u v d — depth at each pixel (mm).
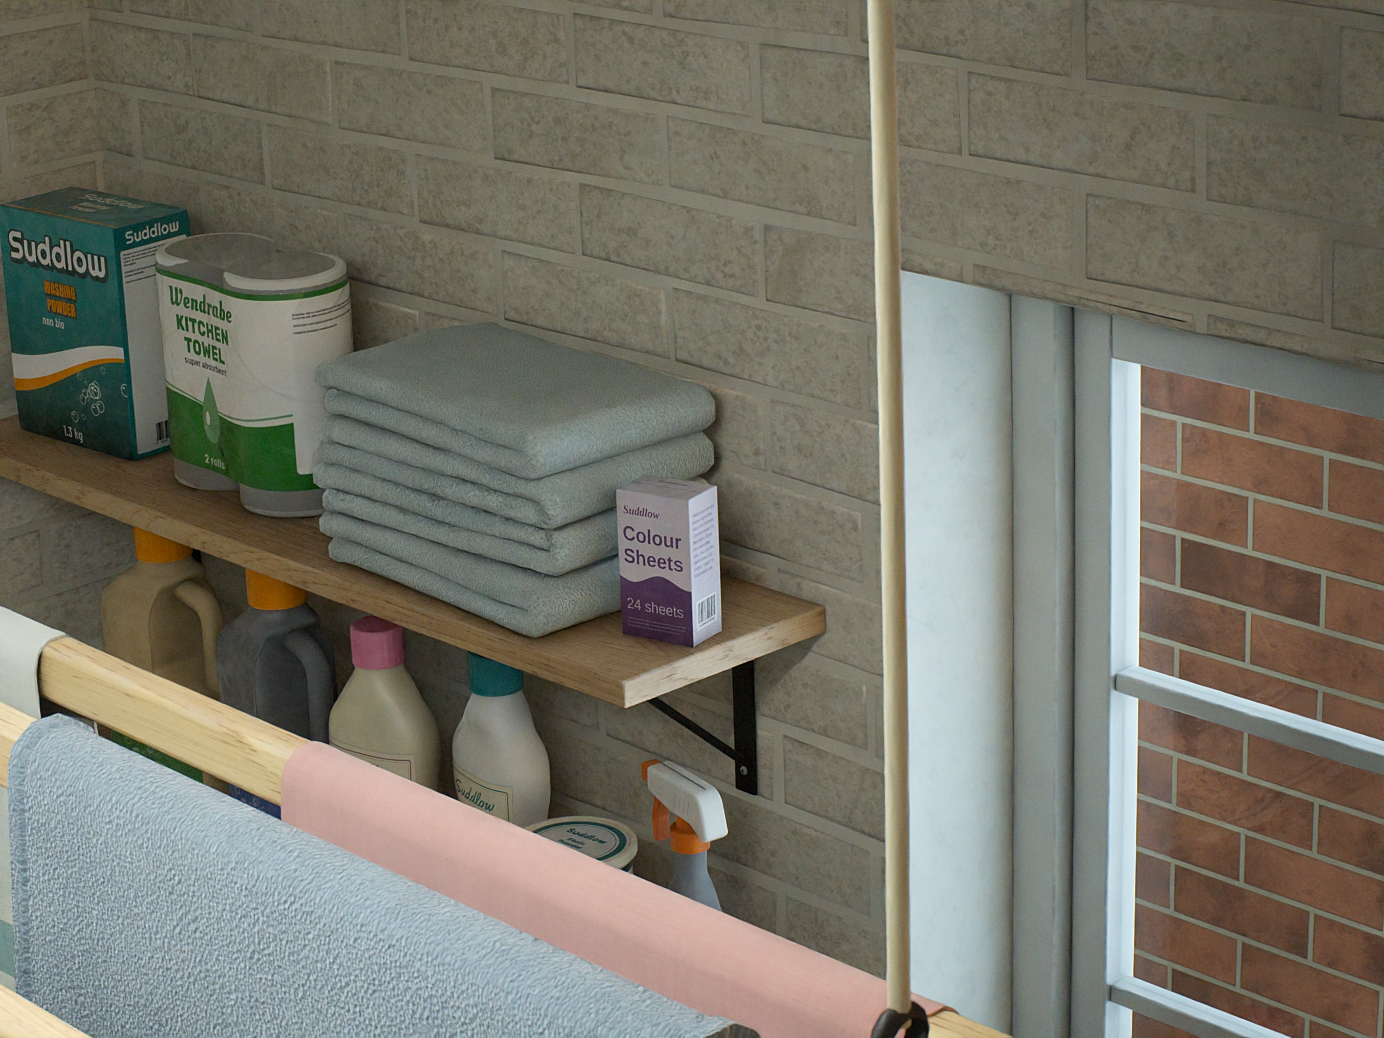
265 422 3039
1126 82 2371
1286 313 2303
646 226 2823
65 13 3415
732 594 2791
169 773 1249
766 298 2727
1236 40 2283
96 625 3585
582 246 2895
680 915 1236
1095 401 2689
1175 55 2329
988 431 2729
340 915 1142
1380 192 2215
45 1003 1315
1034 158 2458
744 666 2844
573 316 2928
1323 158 2247
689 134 2757
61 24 3414
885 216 782
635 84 2792
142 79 3380
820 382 2700
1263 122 2283
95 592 3576
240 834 1196
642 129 2800
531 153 2921
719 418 2806
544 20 2866
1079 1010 2859
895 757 821
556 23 2855
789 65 2641
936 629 2735
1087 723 2777
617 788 3033
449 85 2991
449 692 3208
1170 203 2367
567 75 2862
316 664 3133
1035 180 2466
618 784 3031
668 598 2679
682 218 2785
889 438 798
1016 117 2463
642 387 2761
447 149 3018
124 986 1268
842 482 2705
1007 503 2762
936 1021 1140
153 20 3345
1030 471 2737
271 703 3175
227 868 1192
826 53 2607
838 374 2682
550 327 2956
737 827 2910
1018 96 2457
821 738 2800
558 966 1071
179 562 3315
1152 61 2347
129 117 3416
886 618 812
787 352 2723
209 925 1207
